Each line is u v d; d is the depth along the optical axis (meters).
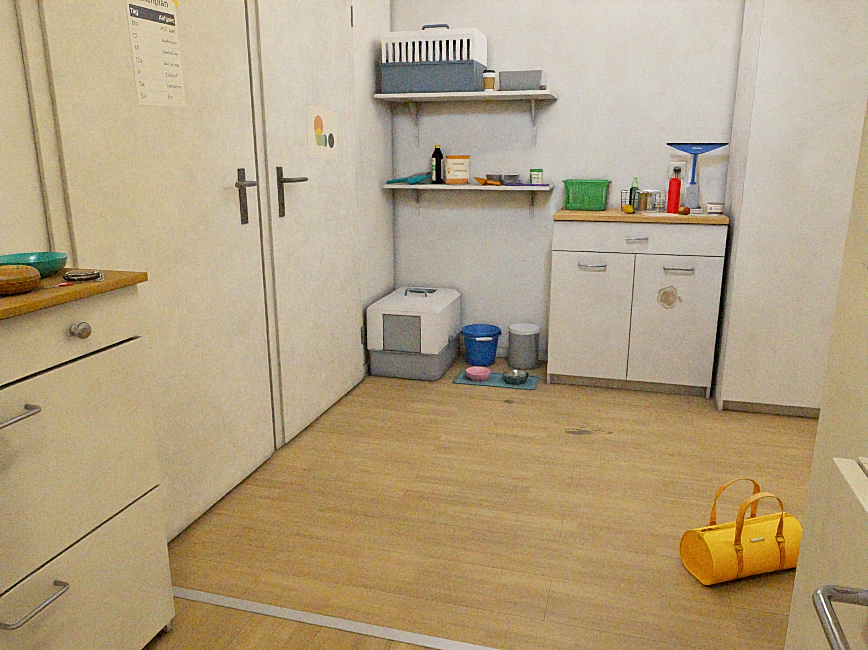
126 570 1.527
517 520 2.235
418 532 2.165
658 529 2.182
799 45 2.719
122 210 1.810
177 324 2.066
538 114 3.620
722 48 3.314
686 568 1.973
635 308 3.307
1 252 1.503
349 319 3.359
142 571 1.580
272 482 2.493
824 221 2.847
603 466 2.617
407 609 1.802
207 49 2.117
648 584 1.905
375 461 2.660
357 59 3.313
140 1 1.821
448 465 2.626
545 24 3.503
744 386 3.097
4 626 1.204
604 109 3.526
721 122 3.394
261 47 2.417
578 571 1.964
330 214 3.065
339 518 2.248
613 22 3.416
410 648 1.661
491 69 3.629
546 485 2.469
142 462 1.554
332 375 3.206
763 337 3.024
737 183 3.079
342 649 1.658
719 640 1.687
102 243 1.749
